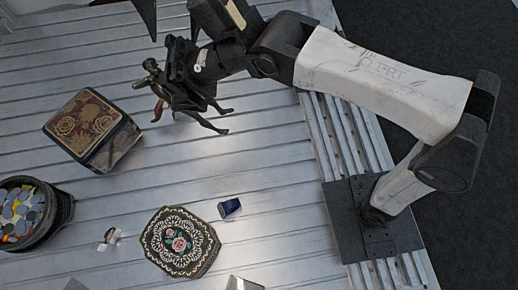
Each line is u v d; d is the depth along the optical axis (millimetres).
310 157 821
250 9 378
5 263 732
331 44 341
